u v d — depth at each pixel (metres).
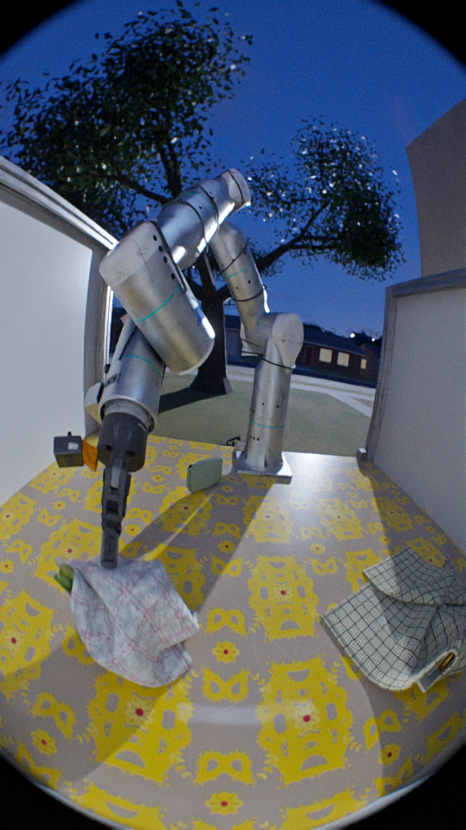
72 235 0.509
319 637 0.248
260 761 0.089
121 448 0.275
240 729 0.130
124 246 0.238
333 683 0.174
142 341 0.368
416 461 0.606
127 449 0.279
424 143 0.531
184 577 0.347
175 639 0.209
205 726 0.132
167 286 0.293
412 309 0.647
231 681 0.192
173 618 0.202
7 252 0.287
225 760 0.091
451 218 0.566
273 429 0.715
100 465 0.624
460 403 0.426
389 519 0.511
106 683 0.151
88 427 0.786
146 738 0.102
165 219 0.298
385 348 0.789
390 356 0.787
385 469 0.781
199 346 0.366
